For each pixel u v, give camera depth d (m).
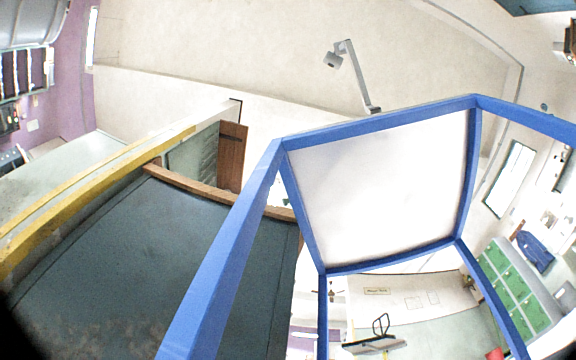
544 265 0.944
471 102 0.356
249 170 3.468
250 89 3.002
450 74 2.690
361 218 0.503
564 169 1.127
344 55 2.758
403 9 2.444
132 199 0.489
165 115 3.233
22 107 1.161
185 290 0.314
